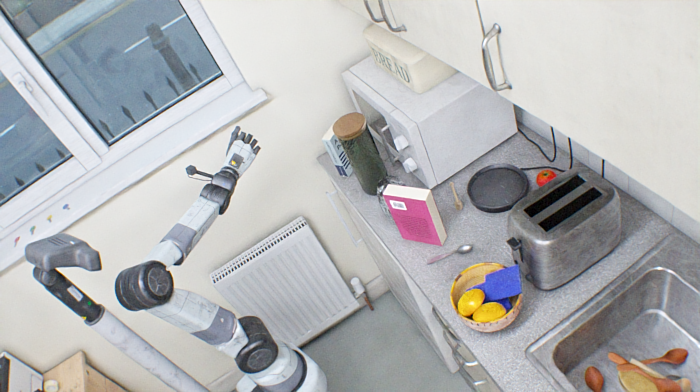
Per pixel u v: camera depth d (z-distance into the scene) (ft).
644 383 3.613
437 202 5.129
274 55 5.450
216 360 7.527
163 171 5.597
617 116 2.375
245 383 4.911
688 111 1.912
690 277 3.578
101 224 5.593
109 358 6.639
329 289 7.249
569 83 2.593
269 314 7.006
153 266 3.548
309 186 6.566
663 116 2.070
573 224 3.627
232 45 5.197
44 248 2.962
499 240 4.534
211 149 5.713
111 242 5.764
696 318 3.618
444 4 3.338
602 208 3.626
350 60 5.870
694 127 1.927
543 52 2.647
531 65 2.828
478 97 4.845
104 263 5.864
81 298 3.192
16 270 5.402
